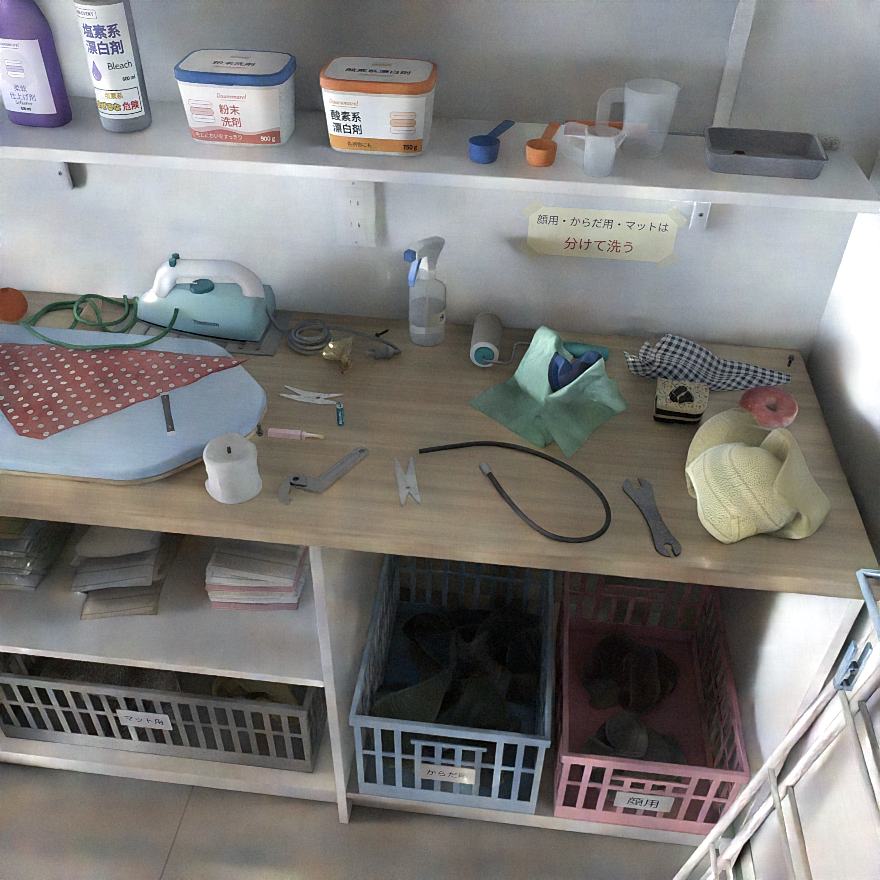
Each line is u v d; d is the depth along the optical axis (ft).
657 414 4.413
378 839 5.583
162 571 5.076
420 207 4.740
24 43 3.923
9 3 3.835
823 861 4.204
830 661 4.109
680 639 6.314
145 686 5.868
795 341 4.990
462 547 3.770
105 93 4.019
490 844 5.570
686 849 5.566
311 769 5.470
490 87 4.299
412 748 5.277
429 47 4.215
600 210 4.627
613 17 4.038
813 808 4.386
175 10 4.243
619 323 5.049
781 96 4.169
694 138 4.215
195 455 4.102
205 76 3.814
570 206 4.638
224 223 4.938
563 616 5.601
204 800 5.765
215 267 4.758
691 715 5.854
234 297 4.819
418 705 5.331
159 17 4.272
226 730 5.709
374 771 5.504
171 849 5.511
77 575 4.902
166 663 4.759
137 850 5.503
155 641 4.869
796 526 3.747
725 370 4.797
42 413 4.251
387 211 4.777
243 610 5.049
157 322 4.988
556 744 5.531
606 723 5.602
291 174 3.920
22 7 3.860
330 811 5.721
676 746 5.435
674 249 4.723
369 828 5.637
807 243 4.615
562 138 4.186
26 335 4.804
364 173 3.877
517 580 6.120
